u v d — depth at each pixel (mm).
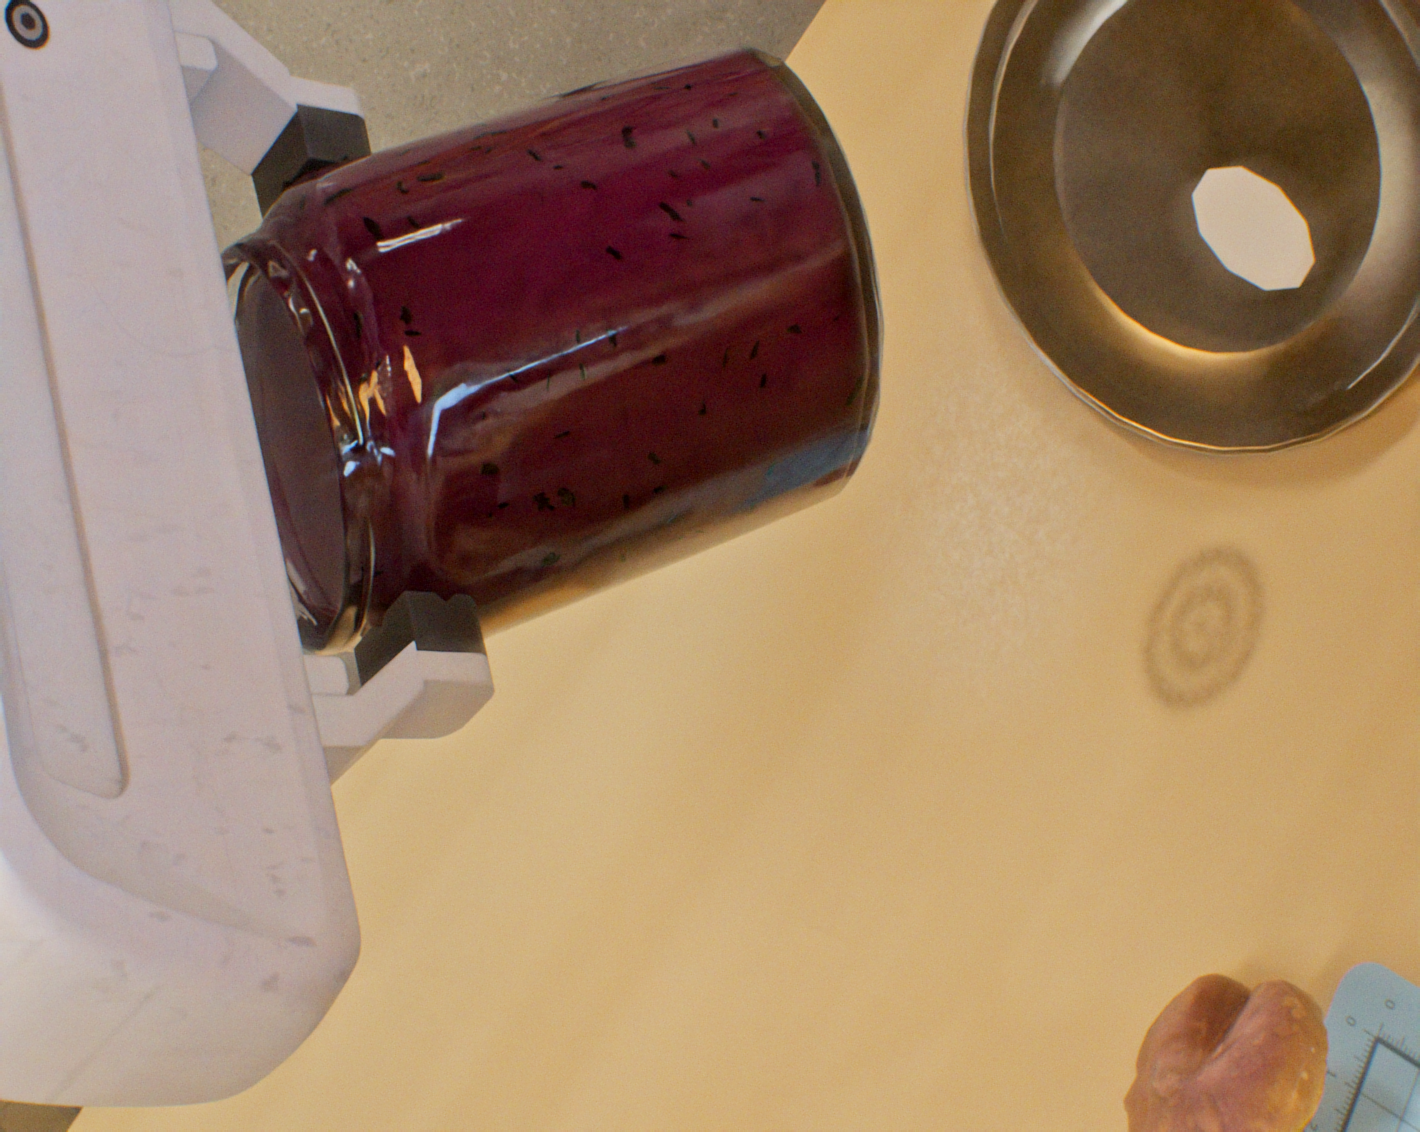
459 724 550
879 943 819
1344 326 866
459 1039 812
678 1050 811
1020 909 822
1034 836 827
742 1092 808
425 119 1879
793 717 836
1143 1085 792
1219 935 820
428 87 1885
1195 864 825
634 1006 814
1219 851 826
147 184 524
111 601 485
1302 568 848
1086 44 888
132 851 467
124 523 492
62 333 500
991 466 855
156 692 483
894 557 848
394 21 1897
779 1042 812
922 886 823
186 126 536
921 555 848
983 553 849
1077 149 880
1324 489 854
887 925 820
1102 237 873
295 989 477
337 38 1893
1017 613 844
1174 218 875
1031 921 821
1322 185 877
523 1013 814
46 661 476
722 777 831
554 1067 810
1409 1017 811
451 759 832
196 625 493
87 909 452
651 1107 807
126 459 498
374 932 819
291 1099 807
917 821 828
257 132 571
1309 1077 764
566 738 834
